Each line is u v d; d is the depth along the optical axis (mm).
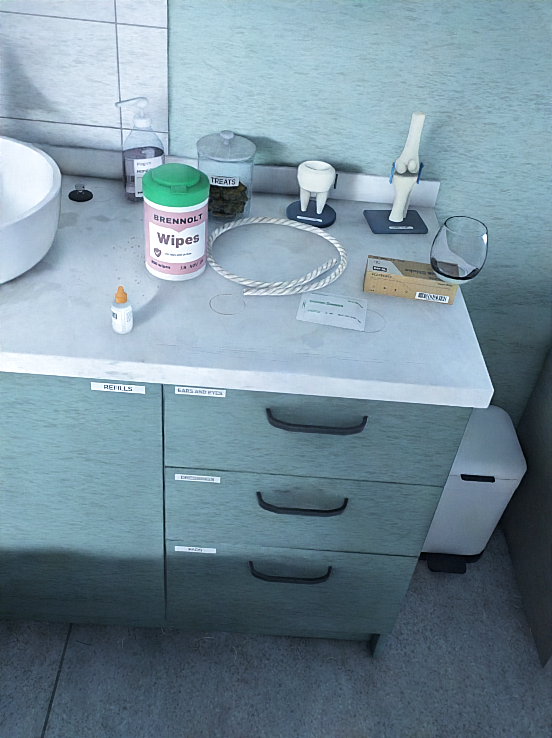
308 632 1700
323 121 1455
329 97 1424
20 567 1450
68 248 1303
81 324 1134
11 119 1457
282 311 1209
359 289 1282
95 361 1075
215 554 1411
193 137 1481
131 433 1199
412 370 1117
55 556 1424
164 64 1382
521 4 1312
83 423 1186
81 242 1322
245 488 1283
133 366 1079
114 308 1094
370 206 1535
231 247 1355
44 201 1142
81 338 1108
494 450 1723
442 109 1435
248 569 1441
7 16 1334
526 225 1596
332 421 1173
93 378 1123
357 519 1333
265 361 1103
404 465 1237
